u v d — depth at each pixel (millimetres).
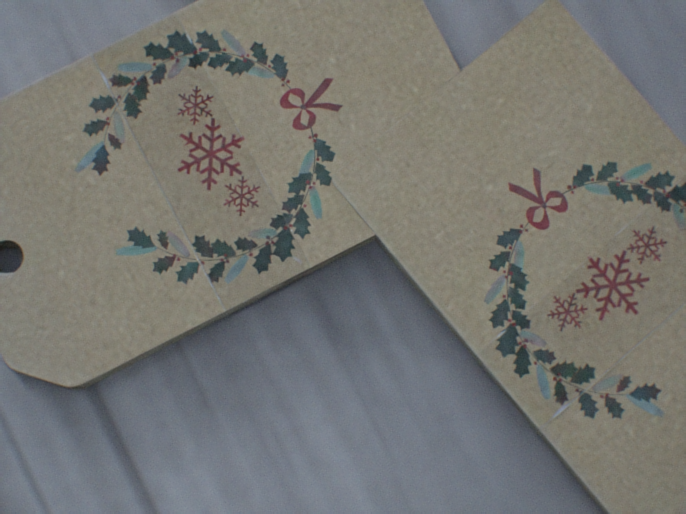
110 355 340
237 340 346
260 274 342
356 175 344
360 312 346
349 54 348
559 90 346
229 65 348
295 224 343
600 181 344
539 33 348
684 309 340
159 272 342
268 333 346
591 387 338
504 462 342
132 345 340
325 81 347
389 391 344
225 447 343
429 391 344
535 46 347
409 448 342
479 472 342
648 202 343
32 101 347
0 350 340
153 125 346
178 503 341
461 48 354
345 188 344
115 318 341
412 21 349
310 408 344
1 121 347
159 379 345
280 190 344
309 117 346
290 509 341
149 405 344
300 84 347
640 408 337
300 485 342
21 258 343
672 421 337
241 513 341
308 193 344
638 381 338
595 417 337
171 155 345
